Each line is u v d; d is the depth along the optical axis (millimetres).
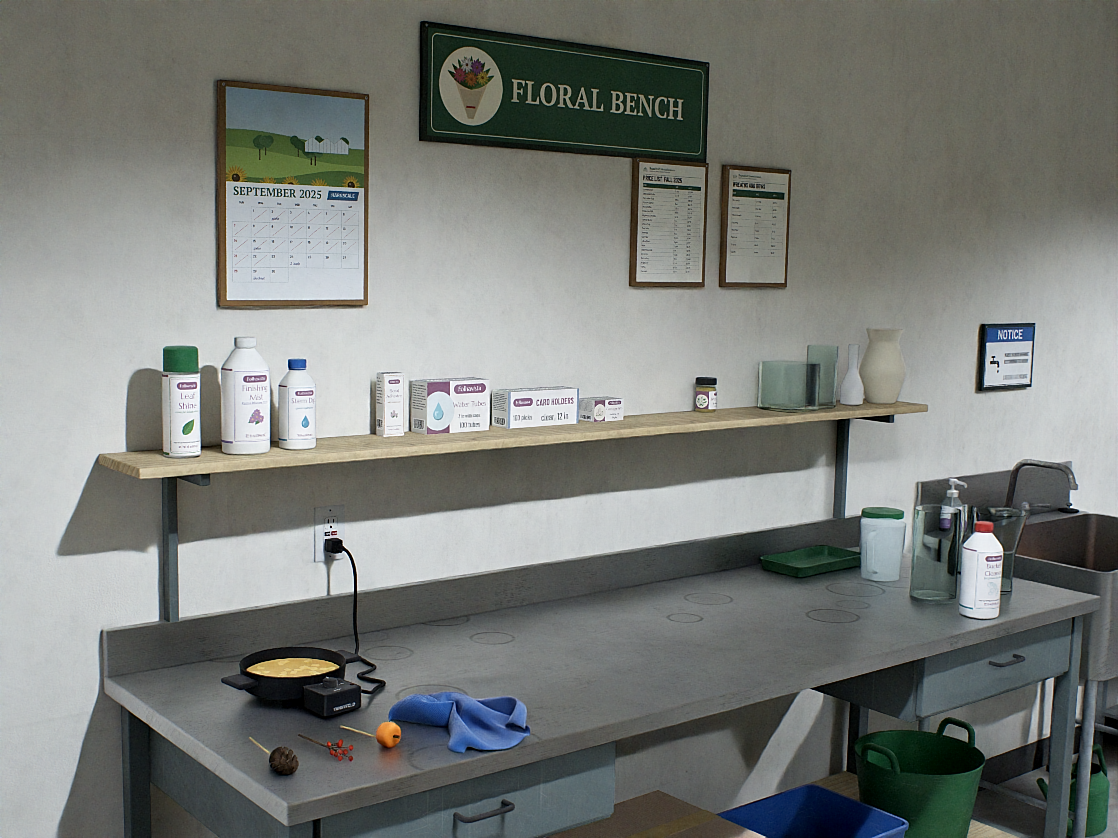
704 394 3355
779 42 3468
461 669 2633
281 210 2647
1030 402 4353
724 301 3447
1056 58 4237
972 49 3966
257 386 2499
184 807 2427
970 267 4074
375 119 2772
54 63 2365
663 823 2915
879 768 3315
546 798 2314
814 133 3586
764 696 2586
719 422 3196
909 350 3935
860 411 3511
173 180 2523
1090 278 4494
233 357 2502
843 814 3286
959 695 3042
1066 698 3344
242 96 2570
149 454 2493
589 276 3166
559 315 3124
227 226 2581
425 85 2816
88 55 2400
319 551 2797
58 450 2446
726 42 3353
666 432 3094
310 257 2697
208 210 2572
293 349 2716
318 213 2697
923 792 3270
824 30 3566
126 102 2452
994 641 3104
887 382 3644
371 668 2603
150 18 2462
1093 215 4464
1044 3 4166
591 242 3158
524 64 2964
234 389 2490
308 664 2499
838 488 3774
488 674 2605
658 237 3262
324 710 2326
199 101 2537
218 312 2608
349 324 2788
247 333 2650
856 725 3876
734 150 3411
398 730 2208
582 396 3193
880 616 3092
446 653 2736
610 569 3277
